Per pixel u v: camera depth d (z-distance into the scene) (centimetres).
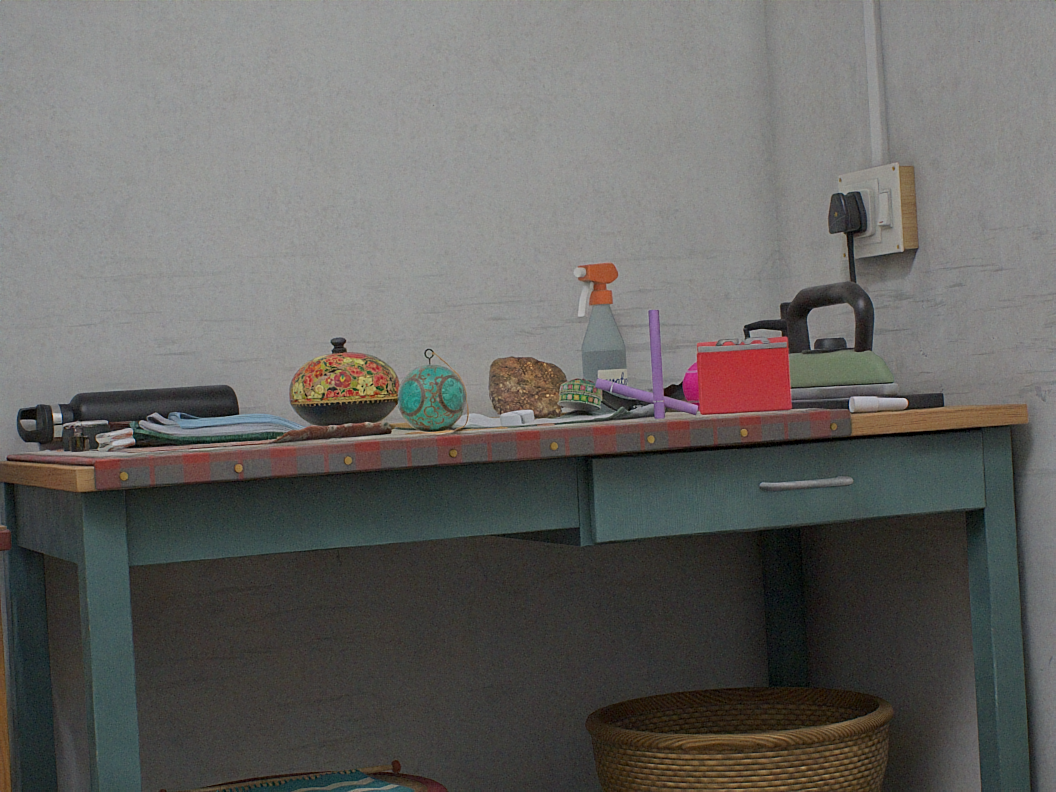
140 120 266.0
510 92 286.1
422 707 279.4
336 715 274.7
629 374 292.4
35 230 260.6
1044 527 246.8
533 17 287.7
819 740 243.2
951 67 259.2
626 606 291.5
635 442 224.1
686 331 296.0
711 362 237.9
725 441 228.4
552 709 286.8
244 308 270.9
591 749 289.0
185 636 267.1
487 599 283.4
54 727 260.4
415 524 218.9
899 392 274.2
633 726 273.5
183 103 268.3
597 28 291.5
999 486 246.3
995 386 254.3
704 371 238.0
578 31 290.3
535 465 224.4
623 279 292.3
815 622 297.9
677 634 294.6
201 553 209.9
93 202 263.5
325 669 274.3
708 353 238.0
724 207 298.8
